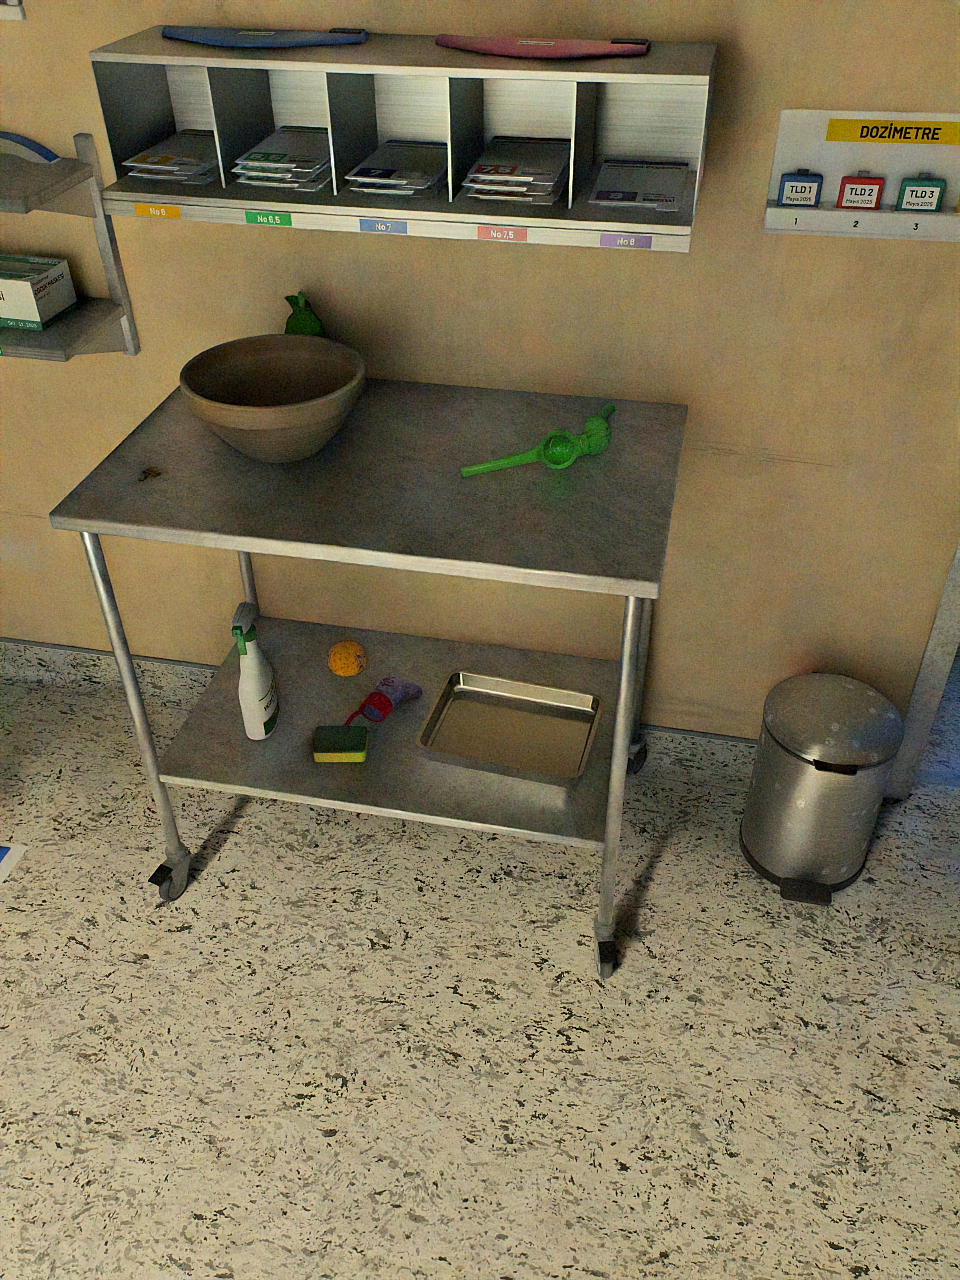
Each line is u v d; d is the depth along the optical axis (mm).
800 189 1624
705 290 1775
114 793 2365
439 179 1597
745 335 1806
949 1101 1802
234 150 1630
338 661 2098
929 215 1594
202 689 2593
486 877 2171
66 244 1970
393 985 1978
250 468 1706
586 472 1687
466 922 2086
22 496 2351
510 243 1796
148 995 1969
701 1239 1634
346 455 1737
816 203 1632
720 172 1664
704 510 2018
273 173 1578
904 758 2261
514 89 1651
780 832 2073
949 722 2521
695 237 1729
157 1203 1683
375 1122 1777
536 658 2212
